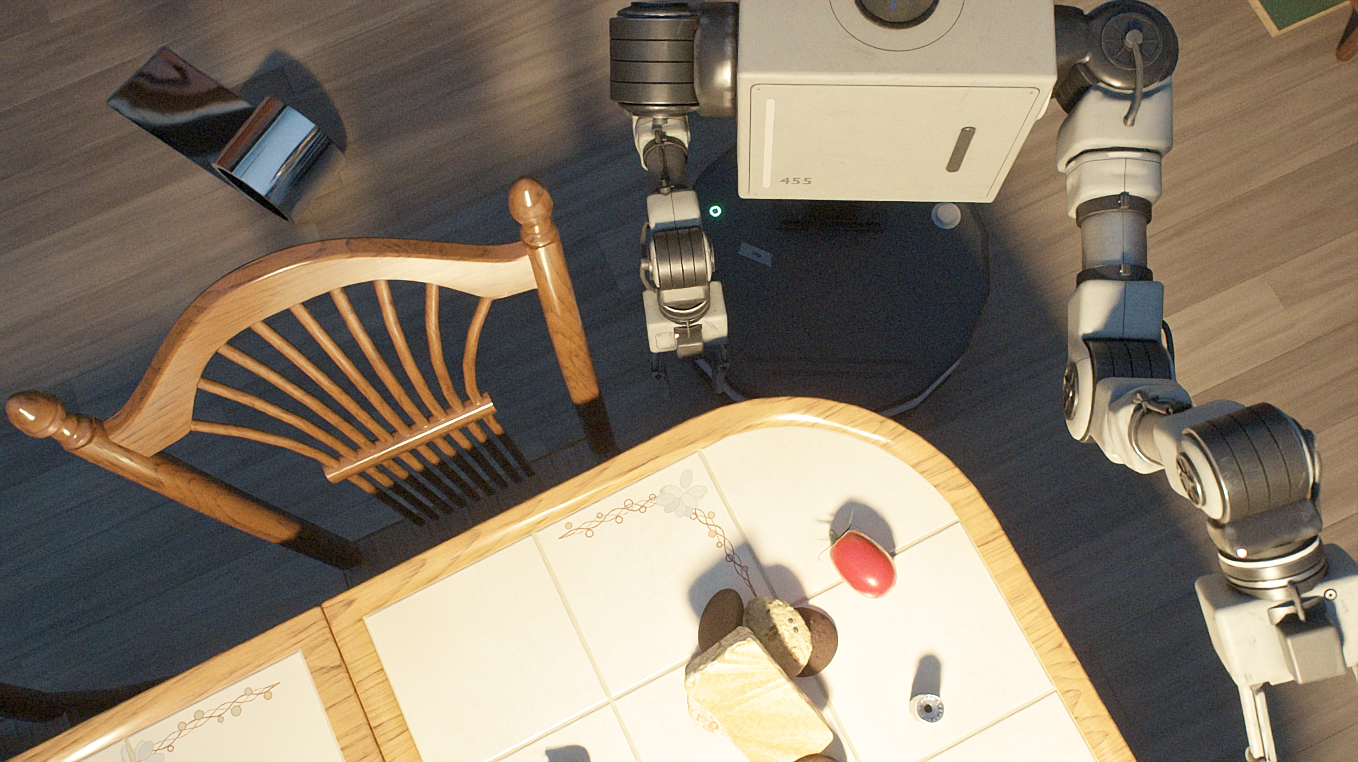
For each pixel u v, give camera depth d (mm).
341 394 1147
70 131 2227
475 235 2141
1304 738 1866
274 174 2012
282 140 2015
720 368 1475
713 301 1366
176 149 2205
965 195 1248
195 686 1203
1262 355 2030
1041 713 1166
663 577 1214
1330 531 1948
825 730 1121
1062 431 2008
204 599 1987
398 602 1217
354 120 2211
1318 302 2051
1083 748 1156
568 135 2186
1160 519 1963
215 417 2070
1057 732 1160
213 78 2245
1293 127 2138
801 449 1244
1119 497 1975
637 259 2118
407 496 1428
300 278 980
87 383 2095
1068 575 1945
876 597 1165
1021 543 1961
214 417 2070
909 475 1232
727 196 1862
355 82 2232
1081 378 1021
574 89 2211
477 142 2190
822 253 1831
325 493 2027
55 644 1976
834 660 1186
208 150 2204
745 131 1123
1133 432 907
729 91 1089
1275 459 710
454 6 2266
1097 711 1164
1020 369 2039
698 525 1227
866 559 1157
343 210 2164
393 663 1201
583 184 2160
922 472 1232
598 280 2110
